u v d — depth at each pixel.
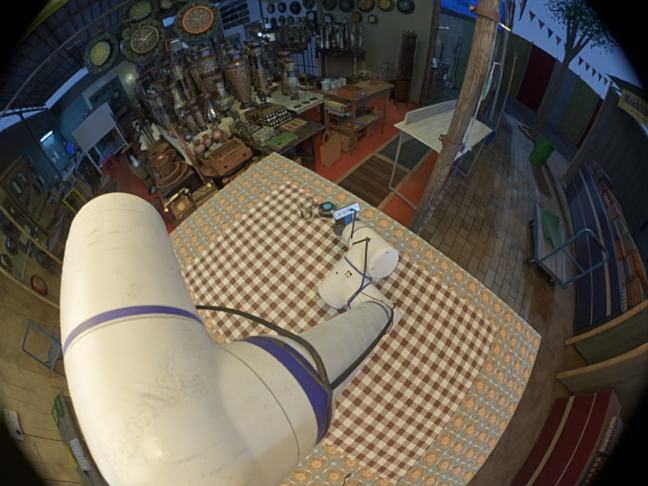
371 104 3.247
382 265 0.544
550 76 2.846
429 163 2.312
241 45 4.643
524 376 0.497
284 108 1.800
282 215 1.003
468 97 0.503
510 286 1.437
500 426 0.413
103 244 0.099
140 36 0.892
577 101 2.321
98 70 0.897
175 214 1.508
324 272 0.841
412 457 0.440
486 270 1.552
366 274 0.585
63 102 1.761
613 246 0.635
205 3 0.993
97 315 0.068
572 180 1.850
